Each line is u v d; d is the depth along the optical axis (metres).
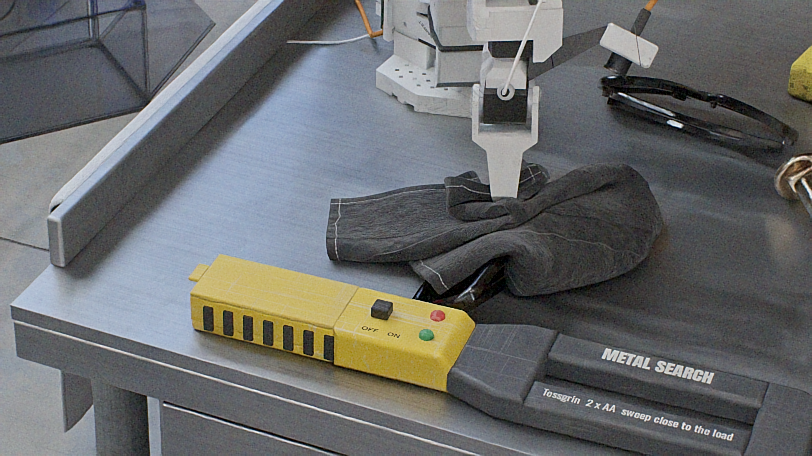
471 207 1.428
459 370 1.315
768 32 1.740
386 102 1.629
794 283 1.441
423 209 1.473
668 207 1.516
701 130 1.594
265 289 1.367
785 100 1.648
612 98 1.631
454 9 1.551
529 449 1.287
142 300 1.405
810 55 1.642
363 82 1.654
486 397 1.303
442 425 1.304
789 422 1.283
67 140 3.204
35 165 3.143
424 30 1.620
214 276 1.377
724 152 1.581
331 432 1.340
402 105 1.626
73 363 1.401
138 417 1.468
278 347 1.360
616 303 1.416
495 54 1.379
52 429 2.633
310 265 1.444
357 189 1.525
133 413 1.463
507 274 1.403
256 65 1.655
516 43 1.377
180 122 1.549
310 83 1.650
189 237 1.468
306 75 1.661
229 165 1.547
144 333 1.374
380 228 1.462
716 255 1.467
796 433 1.275
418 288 1.424
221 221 1.486
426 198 1.483
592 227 1.421
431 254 1.427
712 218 1.506
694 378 1.317
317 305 1.353
